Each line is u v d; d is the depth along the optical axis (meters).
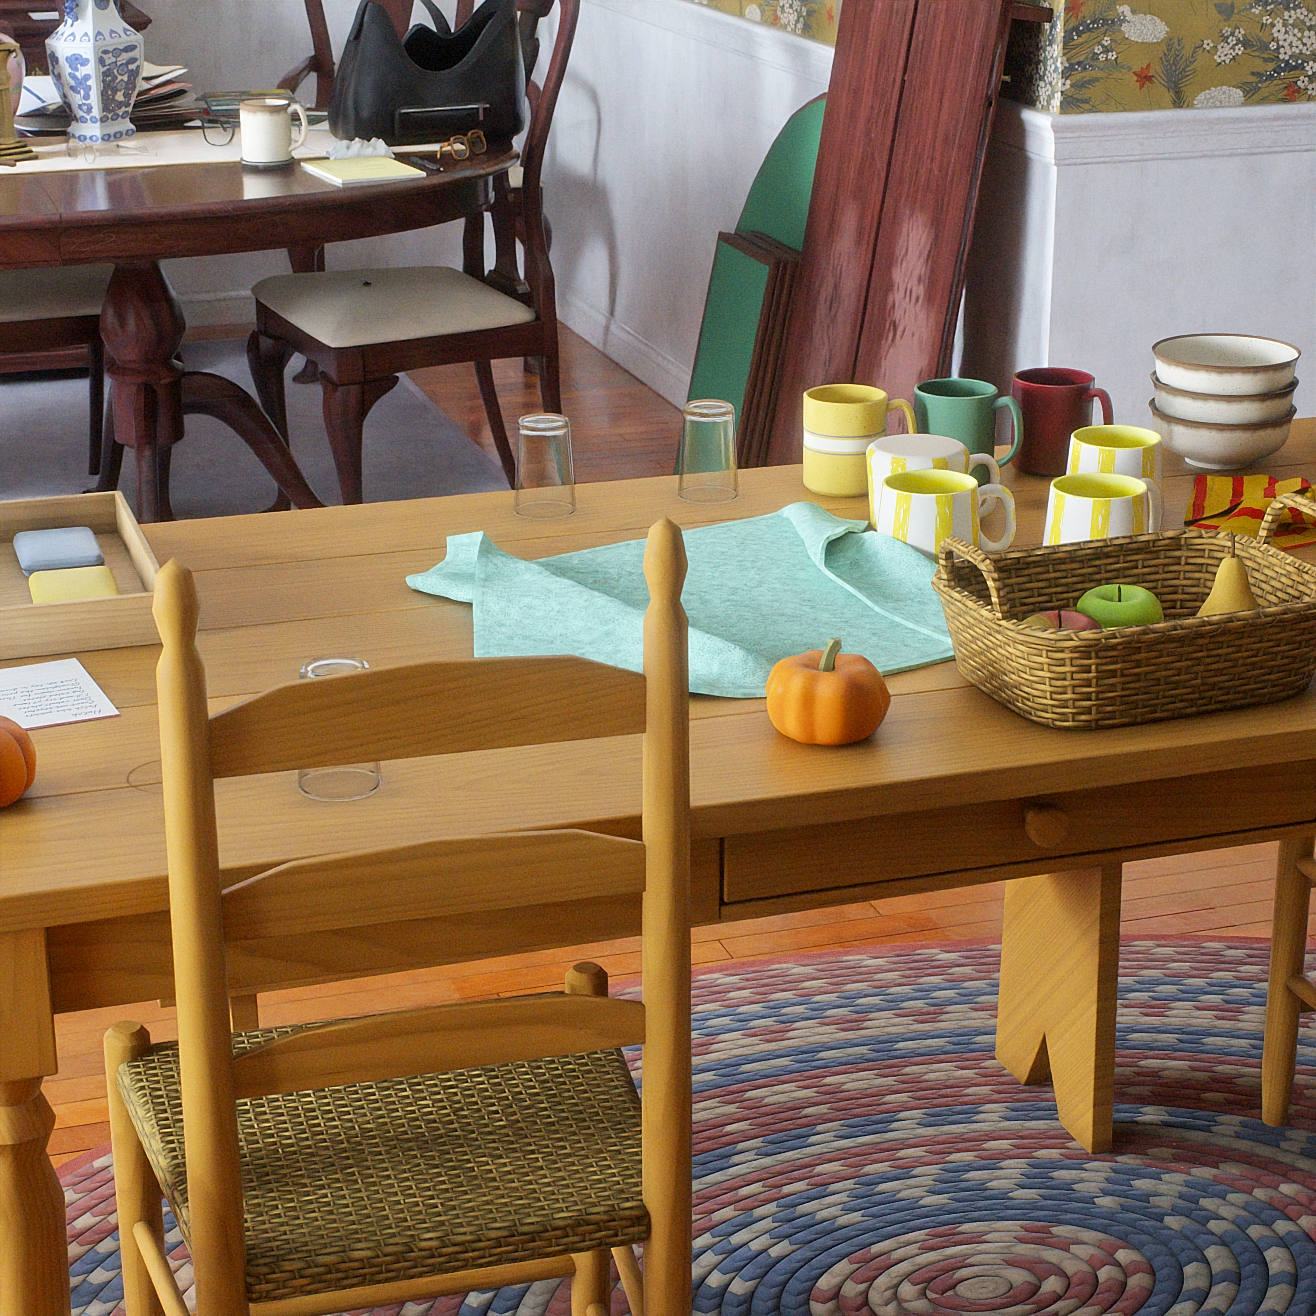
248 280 6.915
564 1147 2.089
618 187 6.397
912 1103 3.076
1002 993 3.137
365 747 1.833
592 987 2.325
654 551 1.842
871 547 2.488
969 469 2.615
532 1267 2.413
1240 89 4.269
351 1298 2.371
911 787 2.027
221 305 6.900
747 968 3.403
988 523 2.646
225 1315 1.928
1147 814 2.183
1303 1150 2.974
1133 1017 3.274
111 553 2.545
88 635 2.296
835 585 2.447
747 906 2.097
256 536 2.613
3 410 6.063
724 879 2.083
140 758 2.068
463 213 4.612
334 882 1.859
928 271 4.337
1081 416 2.782
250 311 6.928
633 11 6.108
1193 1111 3.057
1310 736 2.126
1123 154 4.229
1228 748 2.105
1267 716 2.145
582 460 5.682
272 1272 1.937
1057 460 2.790
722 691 2.181
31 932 1.909
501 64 4.775
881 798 2.022
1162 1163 2.949
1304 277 4.412
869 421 2.708
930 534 2.460
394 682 1.824
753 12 5.411
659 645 1.859
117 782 2.023
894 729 2.121
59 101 4.913
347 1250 1.954
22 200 4.272
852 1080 3.128
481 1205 2.009
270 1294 1.940
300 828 1.940
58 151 4.714
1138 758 2.082
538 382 6.327
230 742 1.805
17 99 4.729
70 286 4.972
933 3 4.362
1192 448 2.798
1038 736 2.106
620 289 6.469
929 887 2.143
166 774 1.797
